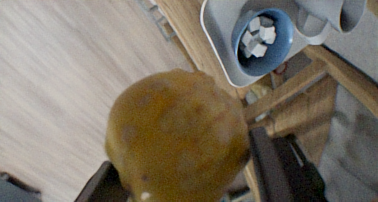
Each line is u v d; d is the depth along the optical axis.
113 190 0.085
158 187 0.052
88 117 1.608
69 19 1.148
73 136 1.764
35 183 2.420
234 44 0.204
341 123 0.359
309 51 0.378
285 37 0.187
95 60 1.300
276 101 0.399
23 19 1.161
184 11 0.233
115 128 0.066
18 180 2.427
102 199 0.078
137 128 0.061
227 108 0.058
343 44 0.260
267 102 0.419
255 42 0.201
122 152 0.063
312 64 0.355
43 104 1.562
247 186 2.322
